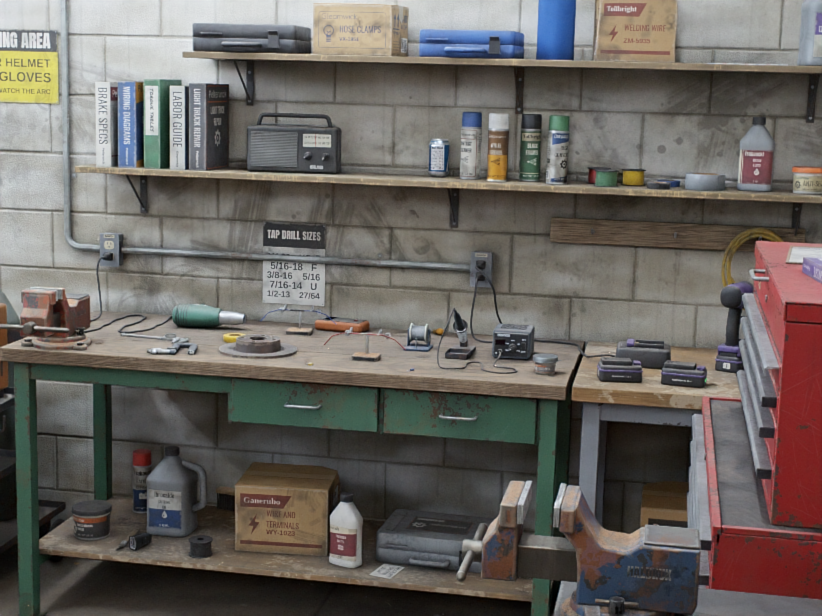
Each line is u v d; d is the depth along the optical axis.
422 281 4.565
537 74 4.384
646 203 4.382
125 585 4.596
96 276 4.791
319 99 4.534
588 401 3.787
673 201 4.364
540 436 3.870
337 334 4.040
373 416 3.947
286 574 4.154
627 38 4.087
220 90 4.497
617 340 4.469
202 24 4.309
